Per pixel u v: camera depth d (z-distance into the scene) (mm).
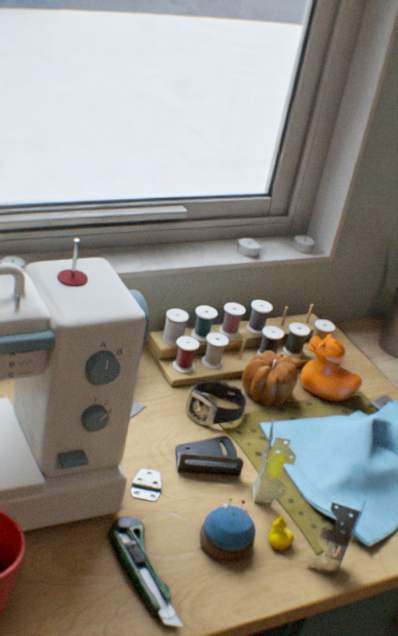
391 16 1280
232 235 1479
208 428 1237
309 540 1083
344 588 1024
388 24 1289
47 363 913
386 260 1574
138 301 976
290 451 1076
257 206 1482
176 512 1085
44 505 986
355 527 996
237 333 1392
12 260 1261
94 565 986
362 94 1367
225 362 1359
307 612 1003
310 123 1422
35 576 955
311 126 1422
